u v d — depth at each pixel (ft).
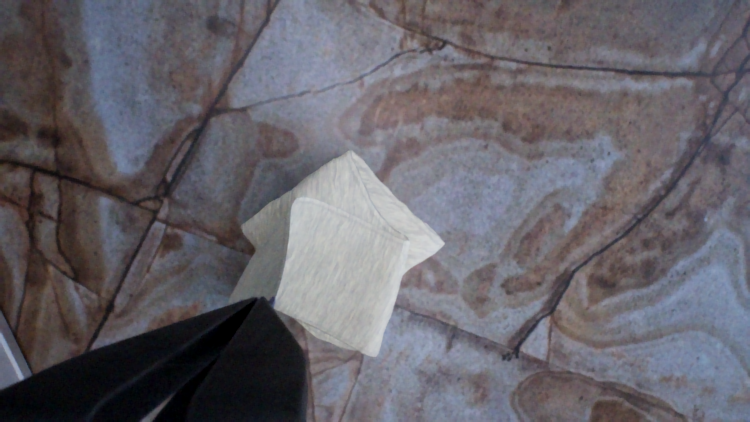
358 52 0.835
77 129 0.795
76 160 0.802
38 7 0.762
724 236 0.977
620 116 0.912
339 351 0.907
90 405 0.218
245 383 0.240
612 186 0.930
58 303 0.831
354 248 0.853
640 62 0.902
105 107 0.796
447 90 0.864
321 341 0.900
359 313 0.855
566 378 0.977
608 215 0.938
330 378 0.913
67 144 0.797
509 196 0.906
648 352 0.993
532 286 0.938
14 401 0.217
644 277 0.967
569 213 0.927
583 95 0.897
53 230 0.813
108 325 0.847
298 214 0.812
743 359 1.025
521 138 0.893
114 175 0.813
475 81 0.868
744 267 0.993
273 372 0.255
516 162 0.899
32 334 0.832
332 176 0.822
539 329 0.953
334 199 0.837
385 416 0.938
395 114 0.858
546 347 0.961
